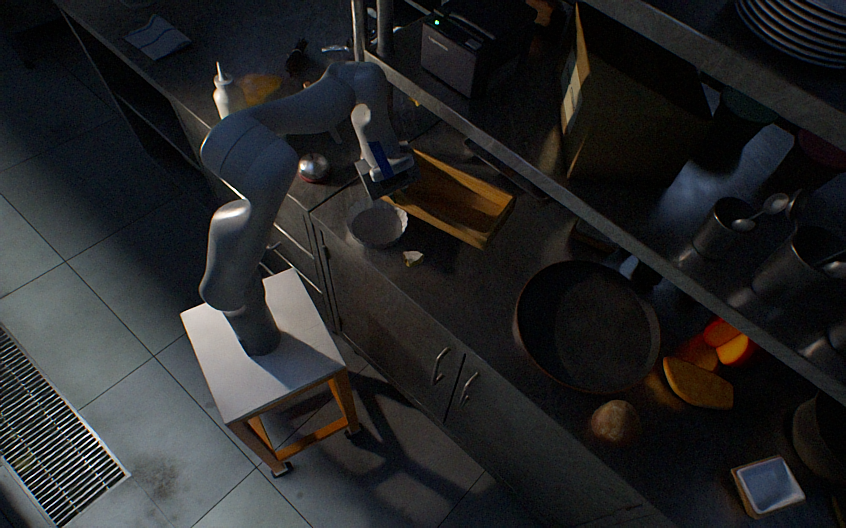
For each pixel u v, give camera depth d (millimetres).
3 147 2307
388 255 1240
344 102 813
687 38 620
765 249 908
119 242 2135
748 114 962
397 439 1863
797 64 597
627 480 1036
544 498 1482
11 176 2236
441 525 1736
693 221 922
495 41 941
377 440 1853
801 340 820
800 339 821
